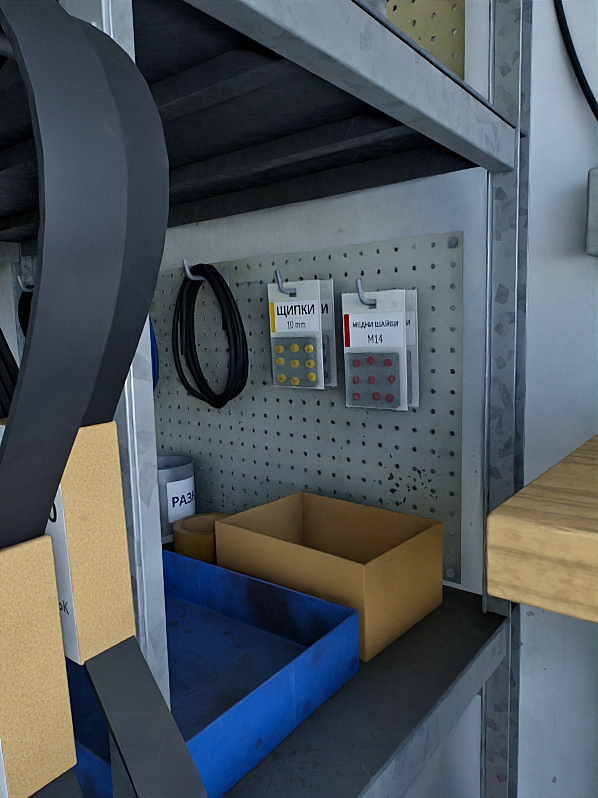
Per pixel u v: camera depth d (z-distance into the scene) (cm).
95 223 13.7
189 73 43.7
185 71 44.0
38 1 14.0
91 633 20.8
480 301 74.2
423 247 69.5
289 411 85.1
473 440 76.8
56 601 19.6
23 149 59.3
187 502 93.3
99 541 20.9
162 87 45.7
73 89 13.2
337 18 33.9
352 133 54.7
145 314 19.0
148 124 17.0
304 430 83.7
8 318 151.1
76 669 56.1
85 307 14.5
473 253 74.1
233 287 89.3
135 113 16.7
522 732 76.9
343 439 79.7
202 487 98.7
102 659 21.1
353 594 56.7
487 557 26.8
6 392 23.9
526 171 62.3
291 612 59.7
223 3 28.0
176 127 56.3
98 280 14.4
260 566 65.2
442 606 67.8
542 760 75.7
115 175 13.9
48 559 19.3
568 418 69.2
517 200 59.6
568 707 72.9
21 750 18.8
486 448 63.7
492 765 68.1
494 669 62.4
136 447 23.9
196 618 65.5
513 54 58.4
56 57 13.1
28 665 18.9
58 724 19.8
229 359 91.5
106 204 13.8
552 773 75.0
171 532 91.7
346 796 40.6
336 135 55.8
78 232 13.5
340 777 42.3
